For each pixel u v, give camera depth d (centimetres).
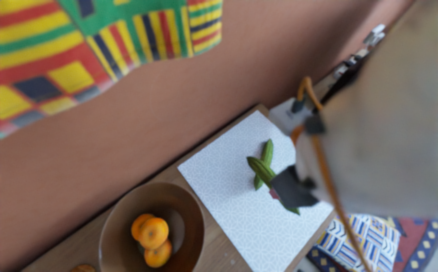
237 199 49.9
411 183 7.0
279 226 46.8
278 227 46.6
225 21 30.8
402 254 111.5
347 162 9.2
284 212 48.5
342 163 9.5
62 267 41.3
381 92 6.4
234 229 46.1
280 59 56.5
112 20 13.5
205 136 60.6
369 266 10.4
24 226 33.9
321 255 110.0
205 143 58.7
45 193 31.5
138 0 13.5
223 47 35.1
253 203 49.5
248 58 43.9
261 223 47.0
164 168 57.1
